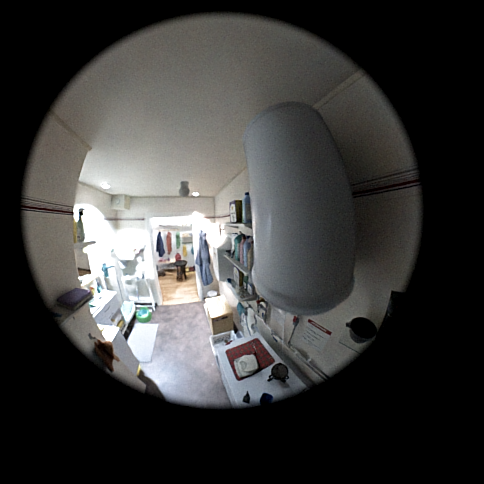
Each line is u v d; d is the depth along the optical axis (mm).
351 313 136
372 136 113
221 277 1152
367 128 119
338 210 139
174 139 554
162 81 200
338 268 125
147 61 107
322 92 192
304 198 172
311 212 163
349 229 131
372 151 131
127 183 1073
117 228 1517
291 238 186
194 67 174
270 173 228
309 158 166
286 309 164
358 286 158
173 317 1289
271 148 221
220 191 1790
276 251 210
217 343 838
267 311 609
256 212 286
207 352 687
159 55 102
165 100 287
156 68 143
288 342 311
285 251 192
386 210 114
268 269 226
